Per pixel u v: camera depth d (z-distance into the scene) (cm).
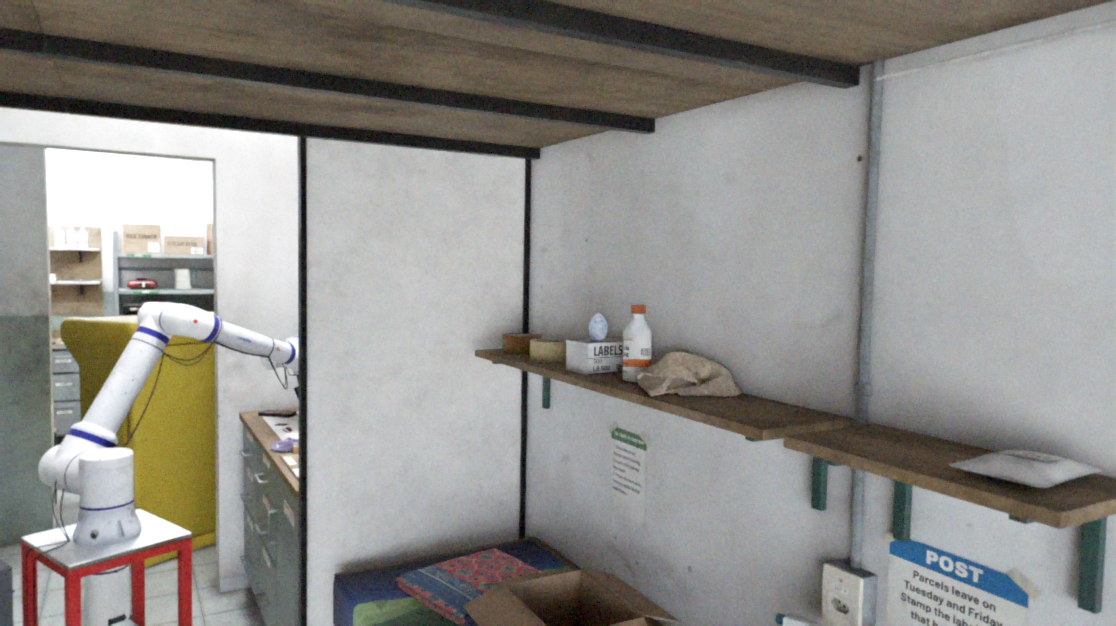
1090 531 93.8
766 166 141.5
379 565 200.4
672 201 165.9
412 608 175.9
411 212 207.0
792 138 136.0
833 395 129.0
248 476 359.4
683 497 164.3
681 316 163.8
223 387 371.8
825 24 102.1
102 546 252.3
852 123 124.8
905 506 115.7
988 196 105.5
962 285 108.9
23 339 434.4
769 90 140.6
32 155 430.7
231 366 373.0
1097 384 94.3
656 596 173.3
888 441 109.2
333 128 189.0
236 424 375.9
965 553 109.3
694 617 161.8
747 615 147.9
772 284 140.7
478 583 183.7
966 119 108.1
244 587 382.4
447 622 169.5
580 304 200.2
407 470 211.5
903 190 116.9
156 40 116.6
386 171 202.9
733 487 150.7
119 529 258.7
